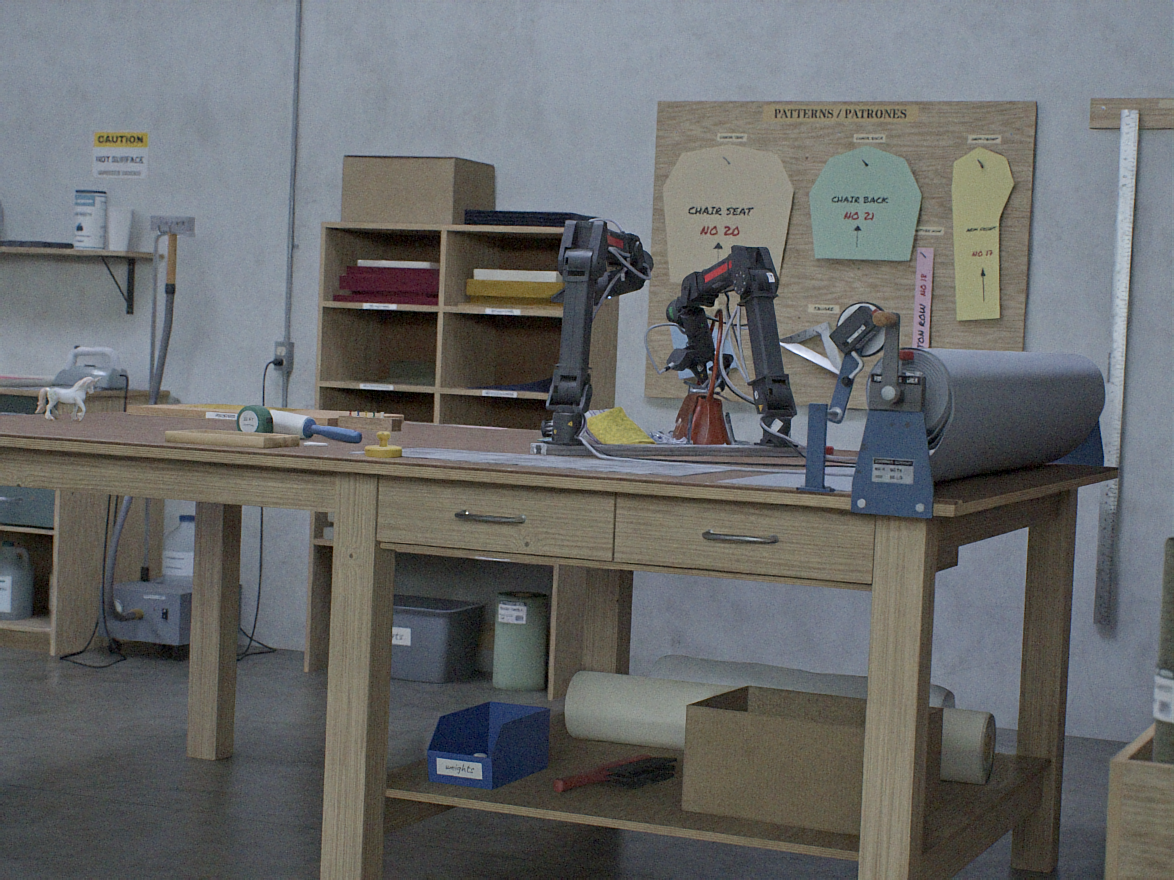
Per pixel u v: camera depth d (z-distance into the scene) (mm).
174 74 8012
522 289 7143
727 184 7157
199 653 5884
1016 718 6896
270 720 6493
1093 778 6164
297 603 7878
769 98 7148
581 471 4106
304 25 7800
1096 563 6751
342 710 4310
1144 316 6710
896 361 3711
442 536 4221
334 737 4319
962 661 6957
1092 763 6388
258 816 5243
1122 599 6760
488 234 7349
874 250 6975
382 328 7706
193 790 5498
